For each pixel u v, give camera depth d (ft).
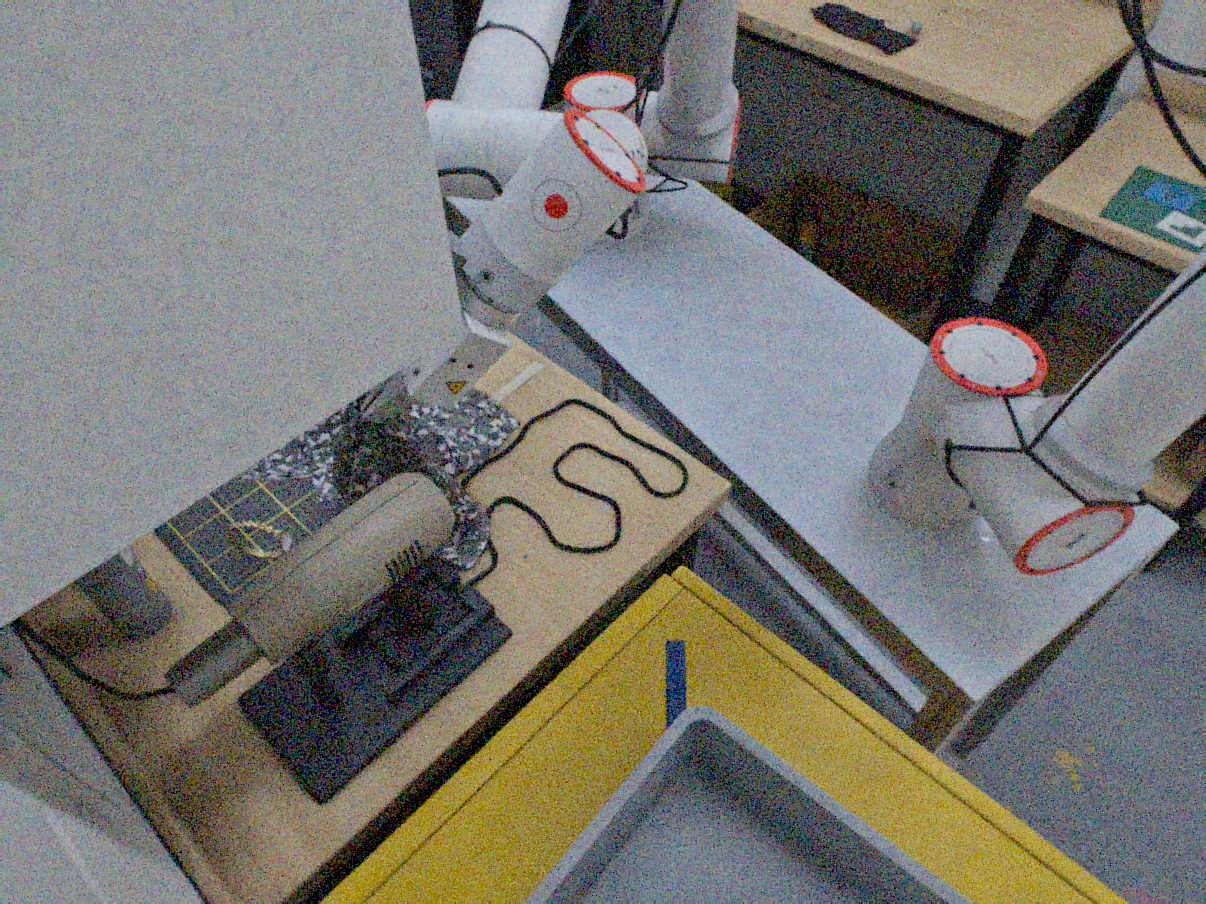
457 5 7.981
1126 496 2.547
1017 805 5.333
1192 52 5.710
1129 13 1.627
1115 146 5.622
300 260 1.227
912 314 7.826
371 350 1.430
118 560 2.551
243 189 1.102
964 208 7.495
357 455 2.643
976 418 2.825
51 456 1.104
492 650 2.751
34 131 0.892
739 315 4.101
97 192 0.971
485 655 2.736
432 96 9.119
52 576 1.204
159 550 3.032
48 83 0.878
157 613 2.778
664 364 3.889
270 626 2.104
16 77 0.855
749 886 2.169
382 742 2.549
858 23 5.642
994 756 5.529
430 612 2.690
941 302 6.142
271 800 2.480
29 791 1.493
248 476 3.222
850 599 3.222
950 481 3.164
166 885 1.915
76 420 1.103
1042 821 5.272
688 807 2.293
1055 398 2.646
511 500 3.152
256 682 2.713
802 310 4.123
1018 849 2.236
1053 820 5.276
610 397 6.838
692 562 3.549
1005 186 5.369
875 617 3.138
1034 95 5.069
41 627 2.748
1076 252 6.875
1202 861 5.123
